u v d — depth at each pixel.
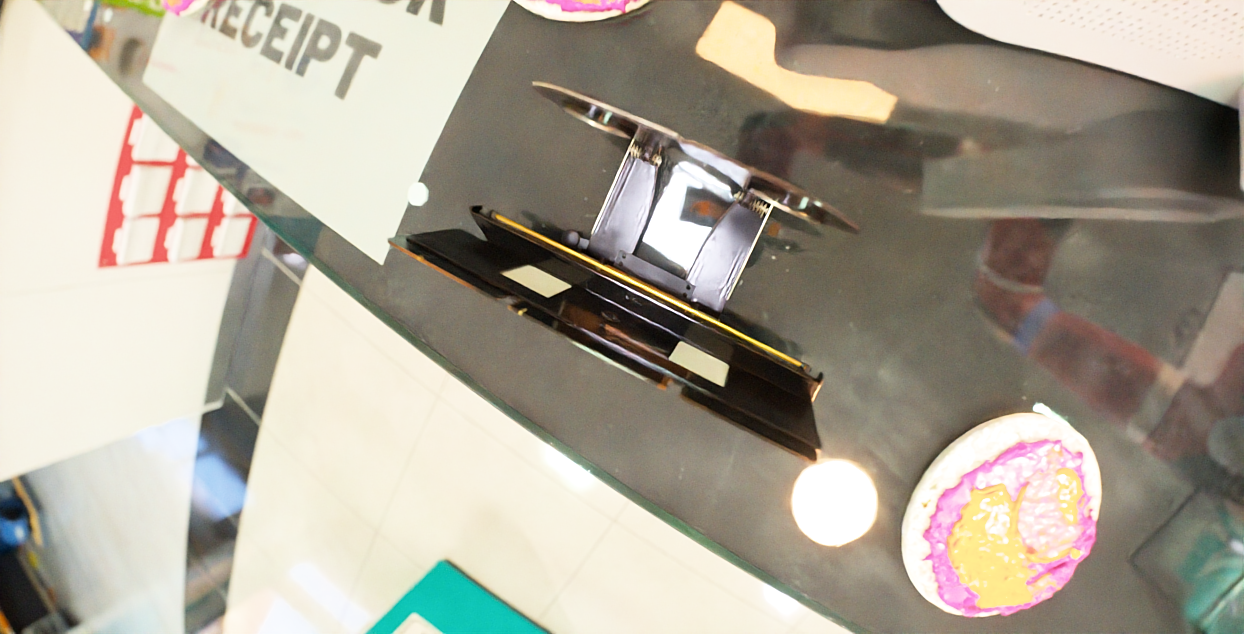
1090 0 0.105
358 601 1.672
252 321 1.609
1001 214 0.174
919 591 0.185
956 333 0.185
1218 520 0.153
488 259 0.169
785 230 0.197
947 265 0.183
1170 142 0.146
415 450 1.488
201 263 1.342
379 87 0.232
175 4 0.244
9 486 2.695
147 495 2.039
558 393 0.229
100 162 0.872
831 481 0.205
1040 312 0.174
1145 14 0.099
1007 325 0.179
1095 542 0.175
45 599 3.287
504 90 0.217
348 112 0.238
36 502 2.745
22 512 2.625
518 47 0.213
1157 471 0.163
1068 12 0.117
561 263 0.182
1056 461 0.162
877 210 0.187
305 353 1.555
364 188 0.240
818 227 0.194
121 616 2.542
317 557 1.694
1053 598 0.183
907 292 0.188
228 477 1.779
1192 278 0.150
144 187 0.996
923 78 0.175
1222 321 0.147
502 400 0.237
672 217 0.207
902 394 0.193
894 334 0.191
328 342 1.522
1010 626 0.190
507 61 0.215
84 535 2.498
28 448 0.930
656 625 1.373
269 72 0.249
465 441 1.437
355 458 1.558
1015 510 0.167
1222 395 0.150
